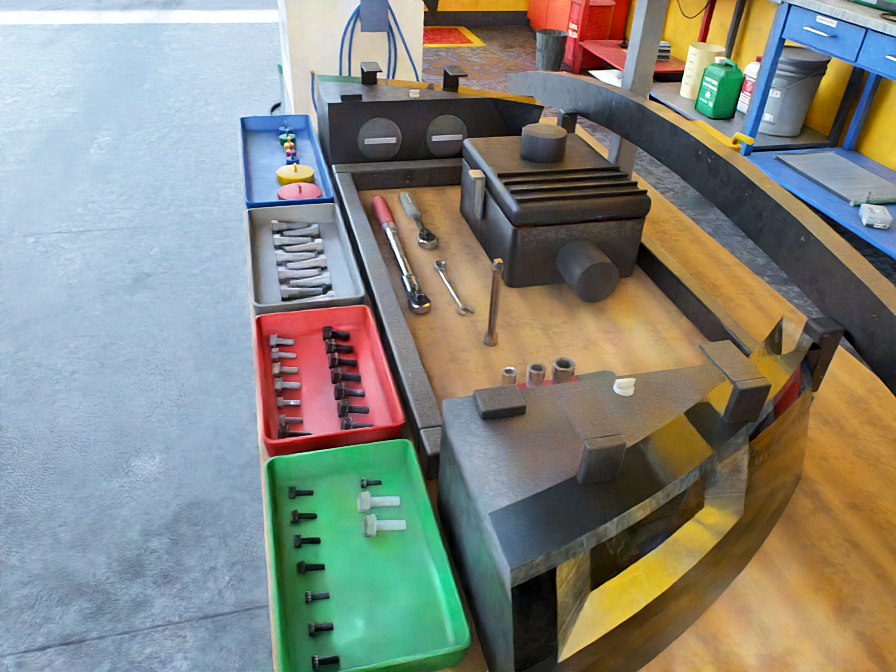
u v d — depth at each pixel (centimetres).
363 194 130.9
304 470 72.2
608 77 473.8
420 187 134.6
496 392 61.9
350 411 80.0
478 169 111.9
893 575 66.7
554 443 58.7
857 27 263.2
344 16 256.7
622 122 118.8
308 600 60.6
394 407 79.3
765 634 61.1
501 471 55.8
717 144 98.0
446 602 61.2
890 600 64.4
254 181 132.5
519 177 106.1
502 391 62.0
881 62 254.9
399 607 61.2
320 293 100.3
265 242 113.4
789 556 67.9
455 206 128.4
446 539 67.8
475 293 104.4
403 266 105.9
